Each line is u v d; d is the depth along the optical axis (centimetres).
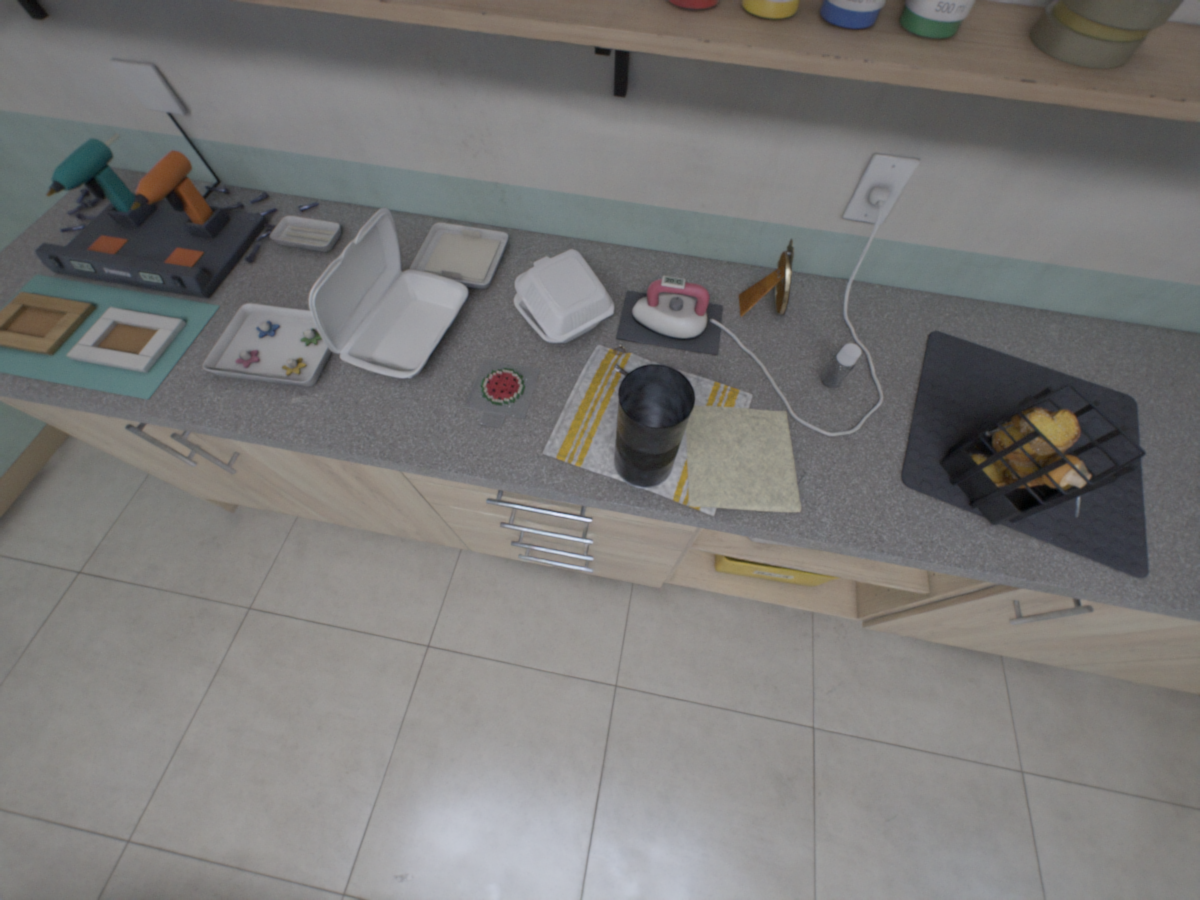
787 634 153.4
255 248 99.2
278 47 83.0
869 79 54.6
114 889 120.8
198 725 137.6
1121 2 49.1
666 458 69.3
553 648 149.6
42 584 154.4
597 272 100.9
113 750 134.3
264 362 87.5
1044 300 98.3
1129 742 141.9
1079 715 144.8
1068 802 134.6
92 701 139.7
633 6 57.8
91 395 83.7
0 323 88.7
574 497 78.0
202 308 93.2
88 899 119.8
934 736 141.2
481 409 84.5
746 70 73.3
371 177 102.6
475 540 134.6
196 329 90.8
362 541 163.6
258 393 84.8
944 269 96.4
